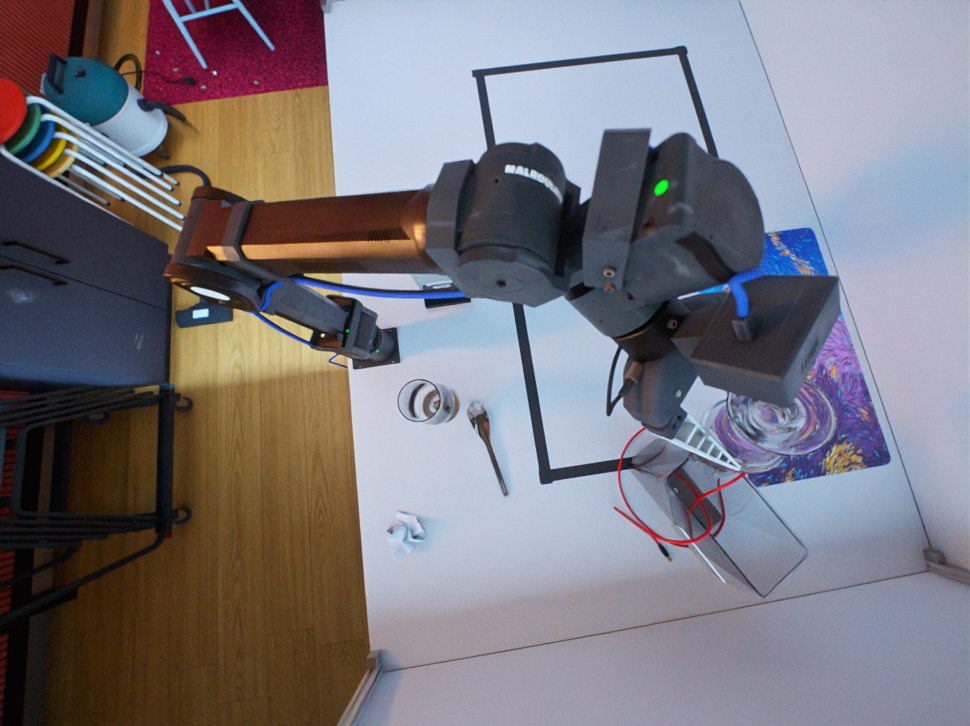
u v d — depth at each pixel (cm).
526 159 16.6
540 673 52.9
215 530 144.2
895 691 40.5
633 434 66.2
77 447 149.9
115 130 153.5
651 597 61.1
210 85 182.5
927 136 54.7
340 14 84.1
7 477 124.8
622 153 14.5
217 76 183.8
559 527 63.1
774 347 16.1
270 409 153.5
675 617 60.5
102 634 136.8
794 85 75.3
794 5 72.4
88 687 133.3
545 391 67.6
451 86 80.4
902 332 62.4
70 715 131.5
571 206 19.4
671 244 14.4
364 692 52.0
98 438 150.7
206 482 147.7
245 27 190.5
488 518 63.3
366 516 63.2
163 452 137.1
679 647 53.7
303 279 27.4
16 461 93.6
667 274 16.4
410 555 62.1
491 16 84.3
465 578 61.4
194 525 144.5
